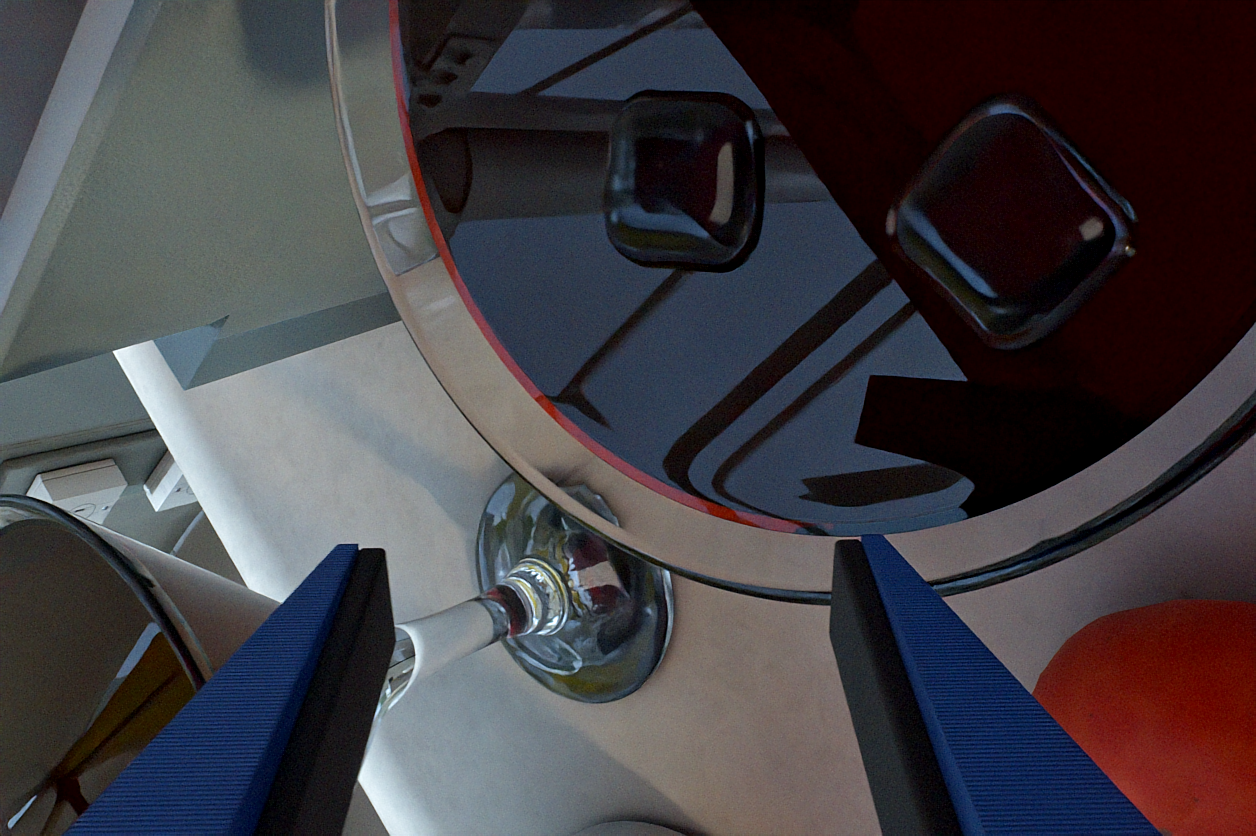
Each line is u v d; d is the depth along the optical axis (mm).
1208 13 89
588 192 126
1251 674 182
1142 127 93
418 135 138
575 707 326
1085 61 95
